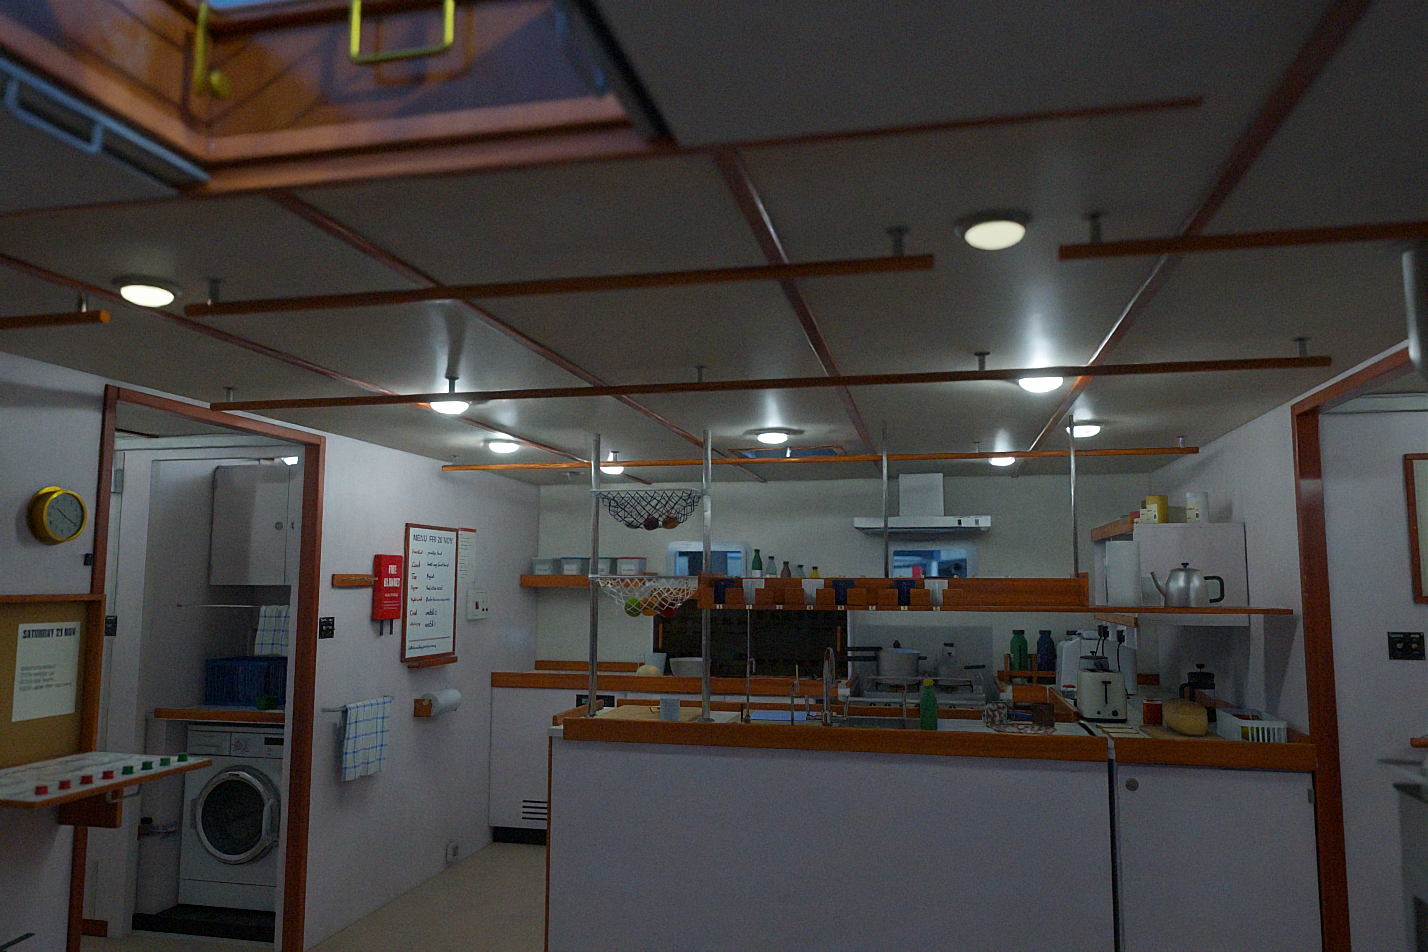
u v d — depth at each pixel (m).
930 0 0.965
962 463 5.078
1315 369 2.837
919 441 4.300
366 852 4.320
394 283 2.053
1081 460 4.937
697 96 1.157
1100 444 4.371
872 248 1.828
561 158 1.329
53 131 1.198
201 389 3.195
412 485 4.761
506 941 4.003
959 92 1.145
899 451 4.627
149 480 4.214
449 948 3.924
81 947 3.920
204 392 3.245
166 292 2.058
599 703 4.212
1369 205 1.612
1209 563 3.836
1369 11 1.067
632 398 3.322
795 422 3.805
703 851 3.539
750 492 5.978
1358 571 3.166
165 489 4.366
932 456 4.322
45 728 2.770
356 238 1.752
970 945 3.311
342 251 1.855
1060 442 4.314
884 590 3.557
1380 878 3.066
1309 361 2.461
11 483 2.696
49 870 2.787
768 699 5.209
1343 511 3.193
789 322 2.348
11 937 2.670
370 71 1.384
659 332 2.446
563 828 3.661
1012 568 5.599
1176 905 3.186
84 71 1.227
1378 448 3.190
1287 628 3.383
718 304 2.198
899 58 1.071
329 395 3.289
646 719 3.819
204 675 4.576
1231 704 4.000
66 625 2.843
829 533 5.848
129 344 2.591
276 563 4.537
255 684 4.856
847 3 0.970
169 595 4.377
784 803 3.493
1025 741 3.319
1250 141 1.354
